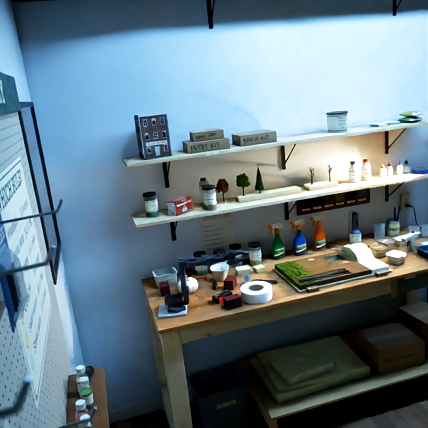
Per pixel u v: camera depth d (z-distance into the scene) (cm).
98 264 260.3
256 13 252.9
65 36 229.3
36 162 200.7
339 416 270.2
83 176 247.1
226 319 220.4
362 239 296.4
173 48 244.9
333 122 263.1
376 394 285.3
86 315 265.2
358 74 278.1
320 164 284.8
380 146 293.7
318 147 281.8
